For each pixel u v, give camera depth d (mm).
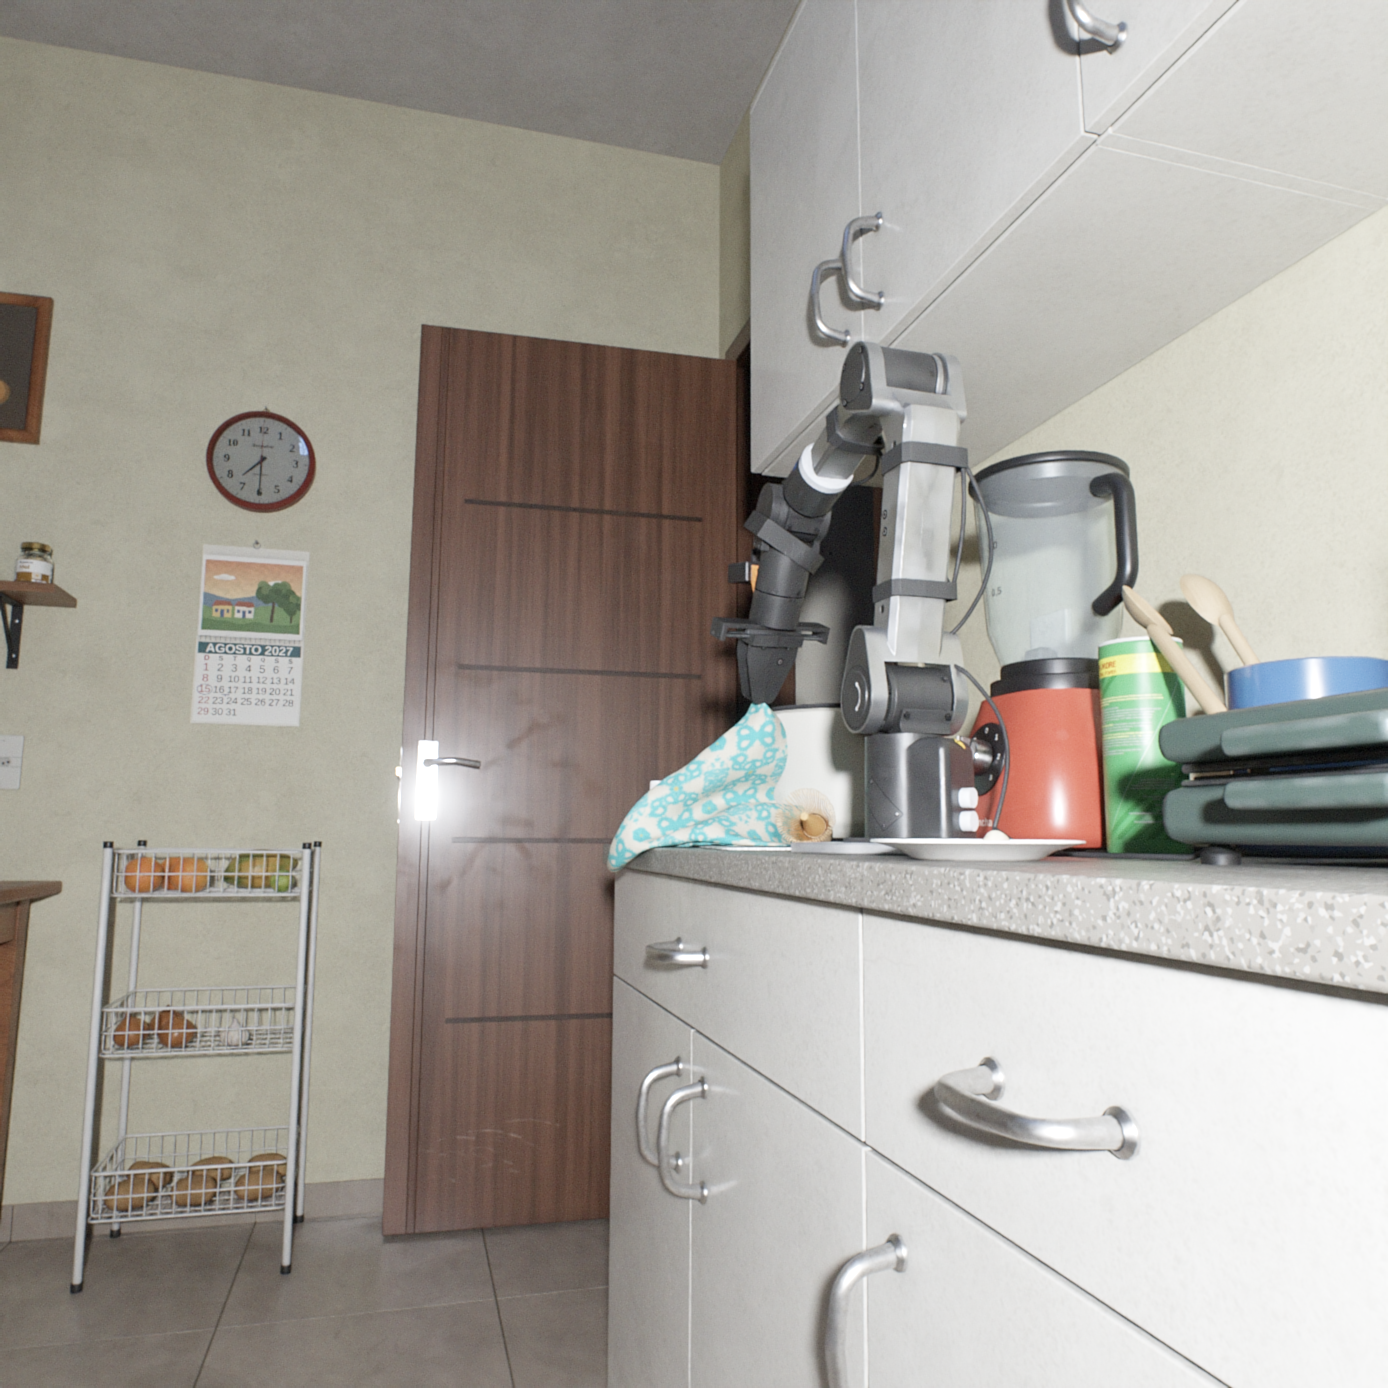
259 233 2554
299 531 2490
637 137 2816
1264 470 994
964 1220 523
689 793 1178
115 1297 1887
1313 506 937
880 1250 582
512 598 2422
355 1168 2344
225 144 2559
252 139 2579
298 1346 1718
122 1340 1727
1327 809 503
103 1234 2182
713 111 2711
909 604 855
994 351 1152
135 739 2333
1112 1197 416
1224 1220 359
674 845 1165
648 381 2574
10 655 2264
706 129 2782
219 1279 1972
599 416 2531
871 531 2918
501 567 2425
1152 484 1147
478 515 2428
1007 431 1381
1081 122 793
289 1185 2023
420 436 2419
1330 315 926
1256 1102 348
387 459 2570
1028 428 1370
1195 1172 373
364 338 2593
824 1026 705
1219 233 919
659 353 2591
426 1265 2051
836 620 2852
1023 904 460
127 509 2390
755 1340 808
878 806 847
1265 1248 342
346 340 2580
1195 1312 370
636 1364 1182
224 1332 1762
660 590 2511
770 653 1175
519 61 2535
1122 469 975
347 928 2405
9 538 2313
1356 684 759
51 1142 2187
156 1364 1651
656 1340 1100
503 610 2413
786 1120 765
